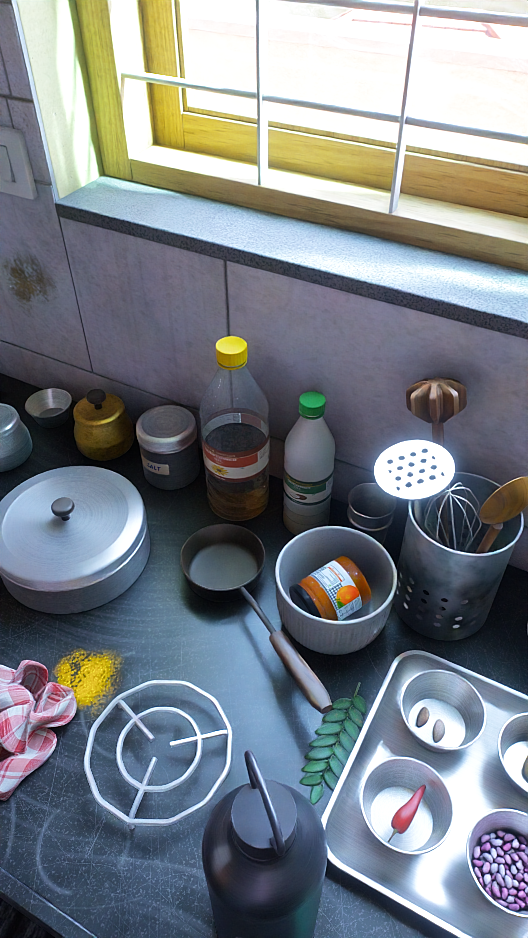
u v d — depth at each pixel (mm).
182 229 848
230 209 888
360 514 879
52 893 652
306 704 786
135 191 931
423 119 733
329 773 730
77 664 824
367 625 763
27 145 874
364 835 684
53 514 898
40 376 1184
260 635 851
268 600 888
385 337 794
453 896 646
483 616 831
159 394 1058
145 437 969
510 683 803
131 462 1073
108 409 1036
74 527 882
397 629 856
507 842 661
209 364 963
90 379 1120
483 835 665
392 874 659
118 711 781
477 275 763
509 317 703
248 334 893
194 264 863
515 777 720
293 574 867
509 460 817
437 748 718
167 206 896
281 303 836
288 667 749
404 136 756
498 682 804
